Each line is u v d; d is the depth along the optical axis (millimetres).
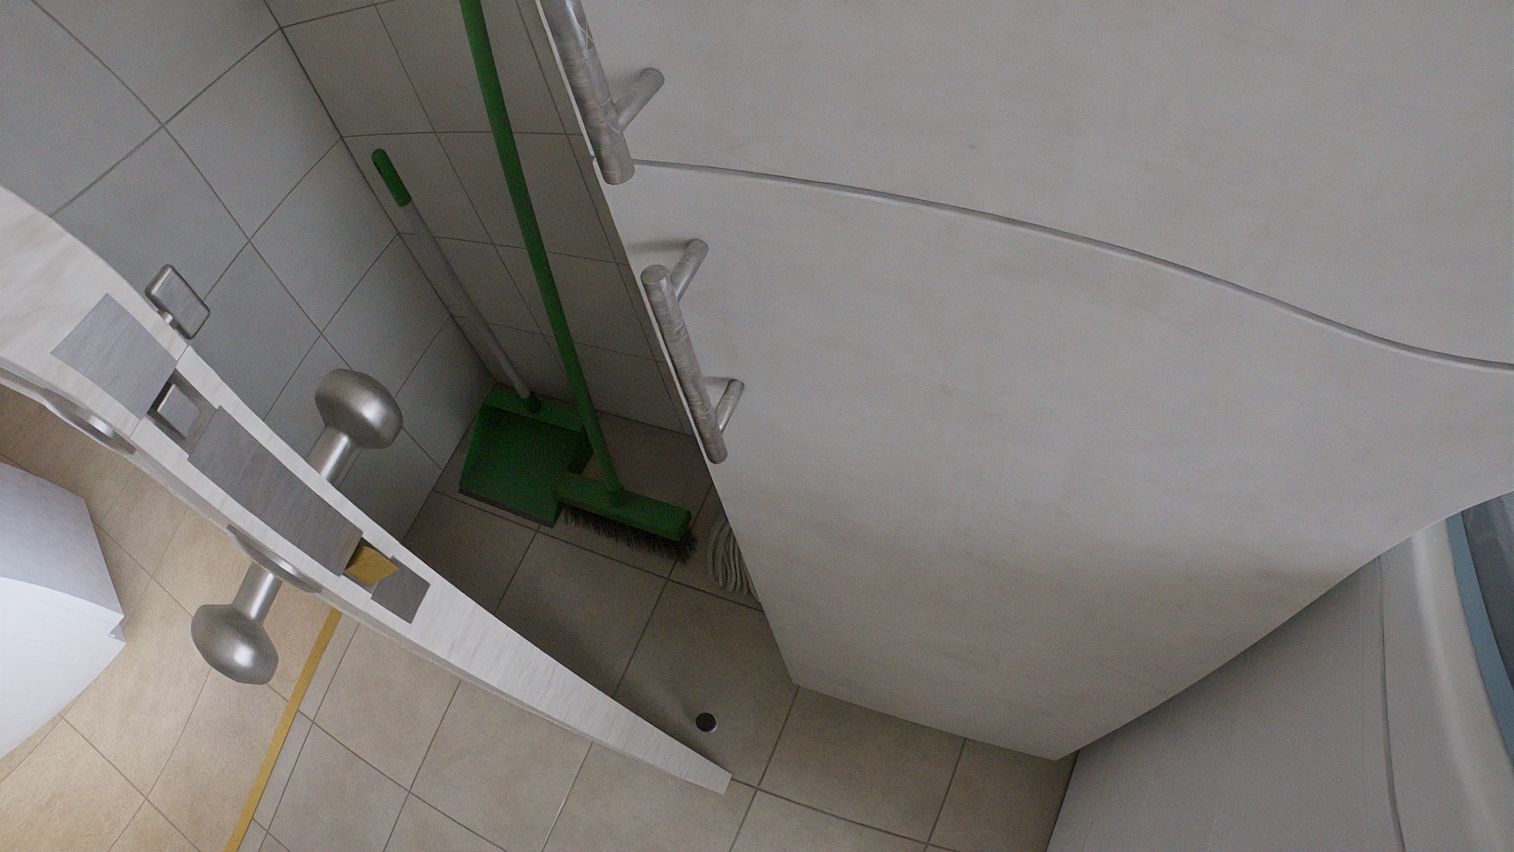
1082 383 307
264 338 1028
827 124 246
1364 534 289
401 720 1282
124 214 715
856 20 203
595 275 1151
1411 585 307
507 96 857
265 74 844
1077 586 477
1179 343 259
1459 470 228
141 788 1243
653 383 1389
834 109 239
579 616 1351
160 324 178
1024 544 456
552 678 501
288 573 297
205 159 804
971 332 311
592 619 1344
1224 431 287
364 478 1345
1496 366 189
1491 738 260
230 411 217
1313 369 229
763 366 400
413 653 1253
